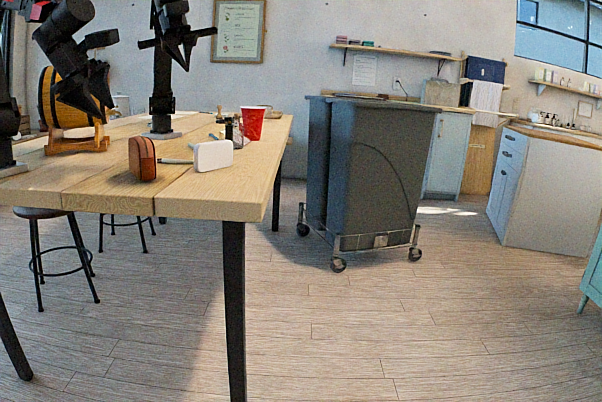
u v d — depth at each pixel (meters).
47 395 0.899
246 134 1.150
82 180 0.635
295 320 1.453
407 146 1.730
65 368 1.034
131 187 0.606
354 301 1.611
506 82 3.307
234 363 0.854
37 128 3.457
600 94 3.214
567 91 3.308
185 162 0.793
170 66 1.025
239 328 0.816
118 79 3.312
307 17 3.138
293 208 2.787
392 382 1.131
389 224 1.868
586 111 3.365
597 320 1.421
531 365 1.175
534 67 3.241
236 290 0.781
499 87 3.155
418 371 1.182
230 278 0.771
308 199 2.140
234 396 0.897
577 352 1.215
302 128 3.493
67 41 0.519
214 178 0.689
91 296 1.470
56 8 0.460
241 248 0.747
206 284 1.670
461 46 3.203
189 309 1.468
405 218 1.896
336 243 1.790
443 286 1.765
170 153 0.906
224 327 1.375
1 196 0.566
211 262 1.882
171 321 1.377
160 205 0.570
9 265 1.607
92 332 1.243
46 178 0.634
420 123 1.712
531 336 1.351
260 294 1.624
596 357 1.165
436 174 3.127
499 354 1.254
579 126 3.433
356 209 1.768
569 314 1.493
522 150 2.130
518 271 1.938
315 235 2.313
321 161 1.942
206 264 1.857
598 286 1.351
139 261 1.824
